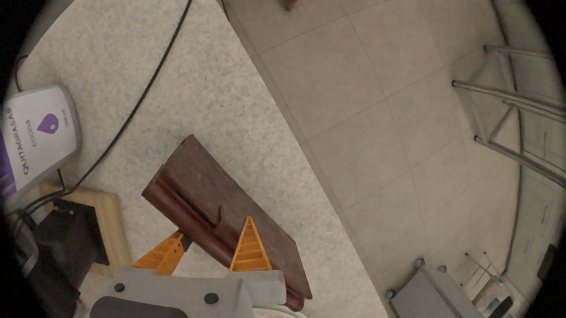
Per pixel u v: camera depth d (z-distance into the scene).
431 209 1.507
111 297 0.073
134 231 0.274
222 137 0.254
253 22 1.008
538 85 1.015
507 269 2.189
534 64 0.966
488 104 1.321
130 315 0.063
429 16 1.084
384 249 1.549
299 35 1.055
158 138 0.244
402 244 1.565
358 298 0.372
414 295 1.489
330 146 1.250
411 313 1.414
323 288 0.348
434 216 1.535
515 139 1.478
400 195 1.418
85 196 0.237
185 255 0.295
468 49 1.174
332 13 1.036
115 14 0.191
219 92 0.239
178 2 0.201
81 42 0.191
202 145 0.254
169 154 0.251
